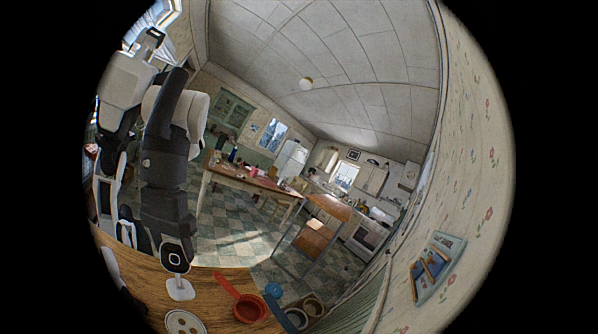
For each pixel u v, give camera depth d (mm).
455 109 228
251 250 1236
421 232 362
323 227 1900
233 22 760
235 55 1646
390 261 532
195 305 92
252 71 2161
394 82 918
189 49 880
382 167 3011
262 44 1230
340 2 341
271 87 2662
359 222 2406
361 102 1664
